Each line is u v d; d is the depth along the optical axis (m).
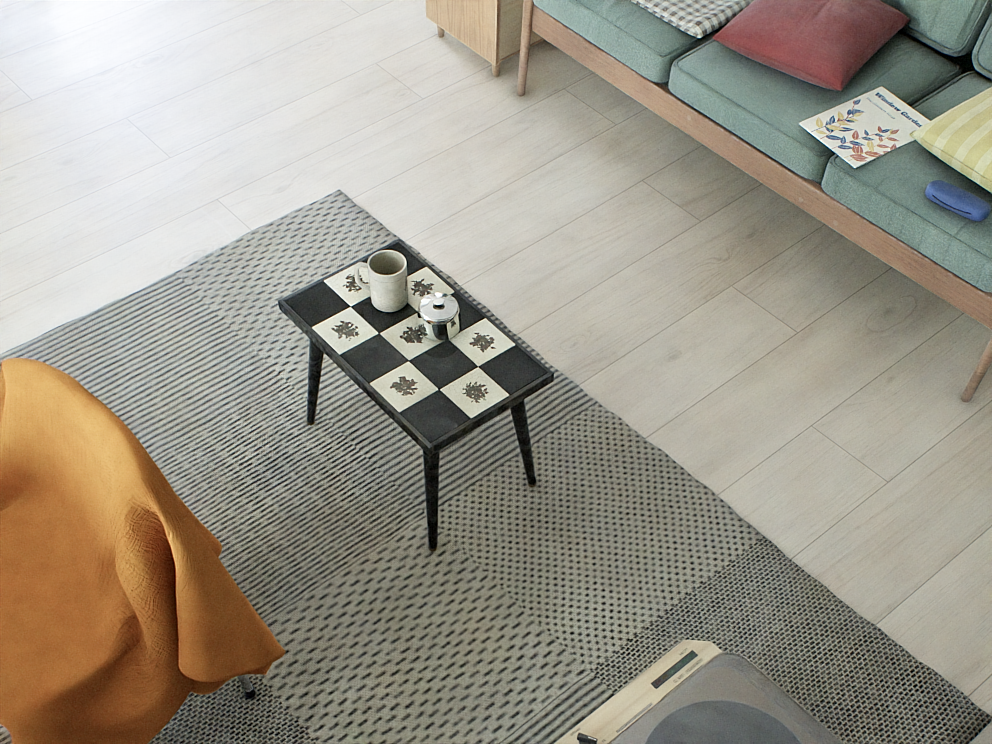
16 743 2.031
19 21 3.968
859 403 3.088
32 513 2.200
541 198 3.536
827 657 2.638
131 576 1.974
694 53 3.256
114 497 1.911
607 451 2.969
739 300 3.302
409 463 2.933
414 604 2.694
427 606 2.692
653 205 3.528
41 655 2.057
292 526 2.814
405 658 2.612
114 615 2.065
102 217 3.437
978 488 2.932
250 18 4.026
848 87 3.157
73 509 2.132
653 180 3.594
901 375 3.148
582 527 2.831
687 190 3.570
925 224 2.877
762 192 3.570
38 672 2.038
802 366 3.160
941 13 3.171
